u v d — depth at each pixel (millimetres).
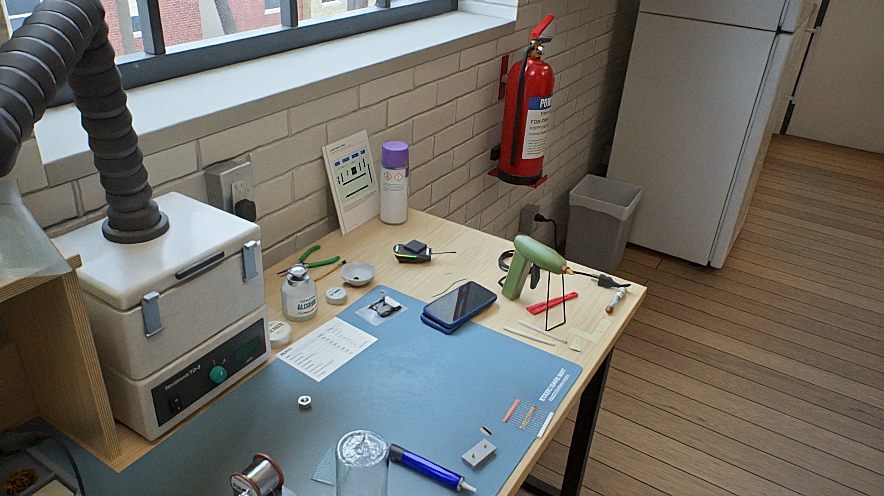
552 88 2030
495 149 2182
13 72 595
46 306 823
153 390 905
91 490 871
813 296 2912
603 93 3053
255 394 1045
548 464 1993
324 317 1236
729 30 2591
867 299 2914
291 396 1045
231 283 974
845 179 4143
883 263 3211
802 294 2921
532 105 2017
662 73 2791
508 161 2127
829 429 2190
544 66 1998
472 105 1982
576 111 2807
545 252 1200
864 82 4451
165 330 892
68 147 983
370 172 1579
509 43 2066
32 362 927
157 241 931
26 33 649
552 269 1191
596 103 3010
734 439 2126
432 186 1924
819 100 4634
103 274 851
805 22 2794
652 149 2942
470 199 2173
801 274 3075
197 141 1148
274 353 1137
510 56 2100
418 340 1188
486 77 2004
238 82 1317
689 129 2822
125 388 909
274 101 1274
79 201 994
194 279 909
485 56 1957
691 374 2399
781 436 2149
